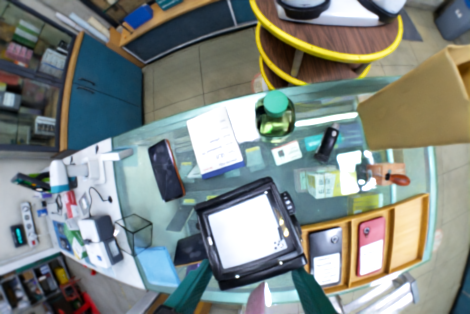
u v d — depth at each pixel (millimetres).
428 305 796
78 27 770
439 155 926
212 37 1371
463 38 646
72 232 429
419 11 898
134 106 1329
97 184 435
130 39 1038
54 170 264
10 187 394
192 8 932
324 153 279
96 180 420
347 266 284
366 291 1038
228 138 336
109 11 1855
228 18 1126
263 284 308
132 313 1011
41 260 1458
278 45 598
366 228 271
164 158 365
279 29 377
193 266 312
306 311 91
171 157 361
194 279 120
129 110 1260
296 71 542
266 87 1076
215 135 342
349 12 292
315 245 293
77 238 427
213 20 1120
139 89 1408
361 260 269
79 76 739
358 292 1057
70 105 689
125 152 353
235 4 995
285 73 592
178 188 356
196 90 1397
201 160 347
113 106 1073
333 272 281
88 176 398
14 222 374
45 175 354
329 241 287
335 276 279
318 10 298
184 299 91
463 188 817
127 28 1058
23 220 429
